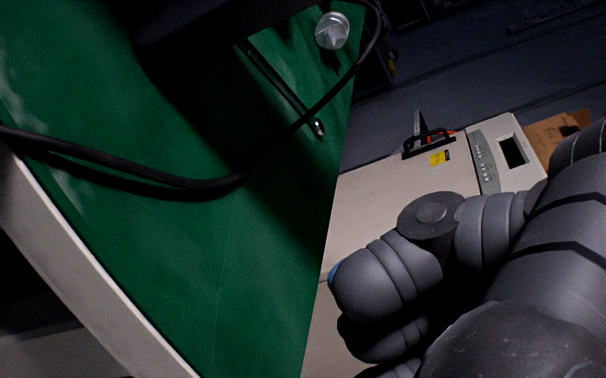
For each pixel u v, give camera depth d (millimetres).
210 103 222
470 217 121
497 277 75
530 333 56
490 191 921
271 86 296
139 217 155
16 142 115
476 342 59
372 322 128
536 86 2451
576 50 2563
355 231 1053
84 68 151
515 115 2317
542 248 68
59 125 134
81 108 145
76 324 204
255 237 219
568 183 74
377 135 2908
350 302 125
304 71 367
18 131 115
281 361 202
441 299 141
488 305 68
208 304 172
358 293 124
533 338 55
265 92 285
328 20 416
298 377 210
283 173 270
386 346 139
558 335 54
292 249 249
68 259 134
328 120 379
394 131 2841
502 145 1088
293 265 244
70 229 129
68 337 208
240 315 188
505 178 938
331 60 455
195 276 171
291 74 337
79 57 150
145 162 167
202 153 202
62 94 138
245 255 207
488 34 3476
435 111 2800
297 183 283
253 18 173
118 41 172
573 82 2287
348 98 463
